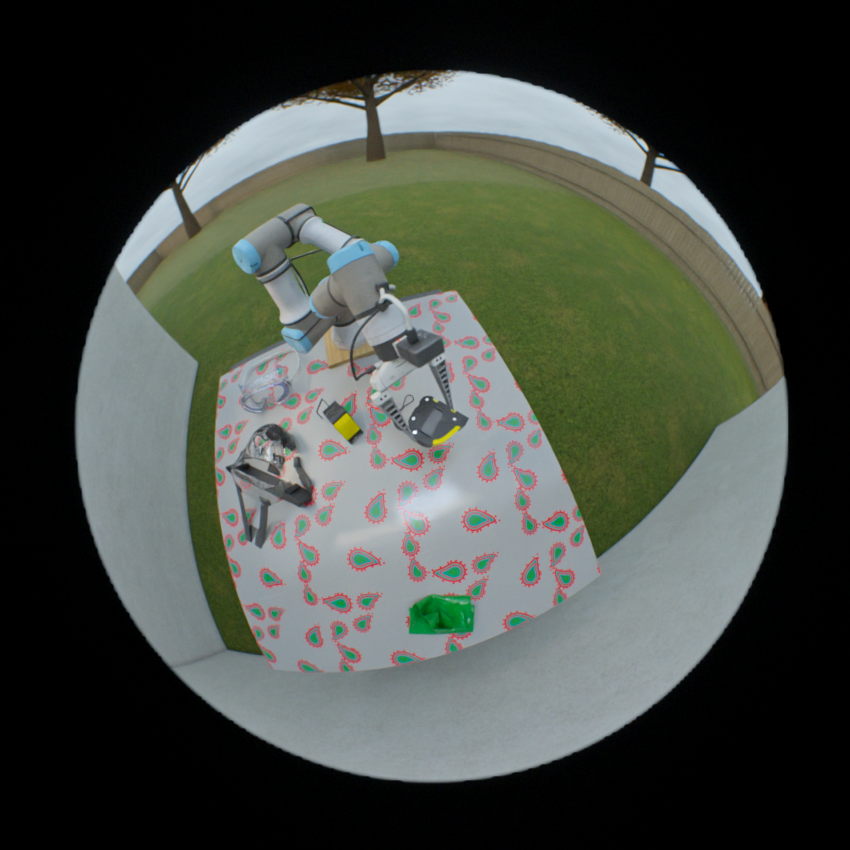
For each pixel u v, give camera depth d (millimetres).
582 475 1228
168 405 1139
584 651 418
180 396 1307
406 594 446
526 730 190
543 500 521
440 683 528
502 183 3766
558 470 547
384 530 501
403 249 2088
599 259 2253
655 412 1382
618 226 3338
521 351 1549
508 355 1534
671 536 688
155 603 389
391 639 401
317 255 2149
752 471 374
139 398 799
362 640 396
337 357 657
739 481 456
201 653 471
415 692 493
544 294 1814
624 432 1323
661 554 634
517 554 477
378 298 271
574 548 473
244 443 576
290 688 474
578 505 1164
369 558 477
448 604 420
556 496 523
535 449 569
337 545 485
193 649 433
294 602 423
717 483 662
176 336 1861
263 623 386
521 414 604
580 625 570
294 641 377
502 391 629
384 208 2715
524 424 594
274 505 514
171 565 715
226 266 2450
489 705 346
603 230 2906
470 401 618
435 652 388
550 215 2833
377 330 293
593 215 3351
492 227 2371
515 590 444
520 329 1630
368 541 491
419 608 388
